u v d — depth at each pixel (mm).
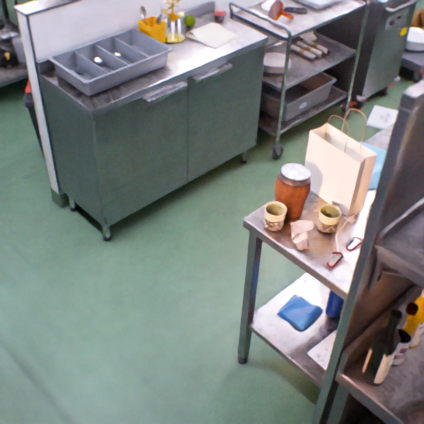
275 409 2635
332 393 1897
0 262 3222
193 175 3551
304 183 2129
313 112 4068
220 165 3939
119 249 3329
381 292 1696
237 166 3938
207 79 3144
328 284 2019
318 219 2168
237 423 2578
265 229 2179
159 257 3295
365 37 4108
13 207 3555
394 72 4530
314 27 3556
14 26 4898
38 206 3570
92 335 2891
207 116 3358
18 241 3346
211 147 3535
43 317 2960
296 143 4160
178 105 3139
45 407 2600
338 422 1913
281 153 4006
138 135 3041
